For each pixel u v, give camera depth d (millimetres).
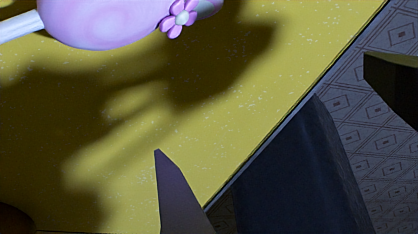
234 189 1557
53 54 288
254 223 1475
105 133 348
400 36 1613
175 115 346
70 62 295
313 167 1476
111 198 410
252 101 348
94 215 426
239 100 345
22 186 379
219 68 319
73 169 373
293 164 1501
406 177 2332
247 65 321
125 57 299
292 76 336
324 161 1488
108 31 242
